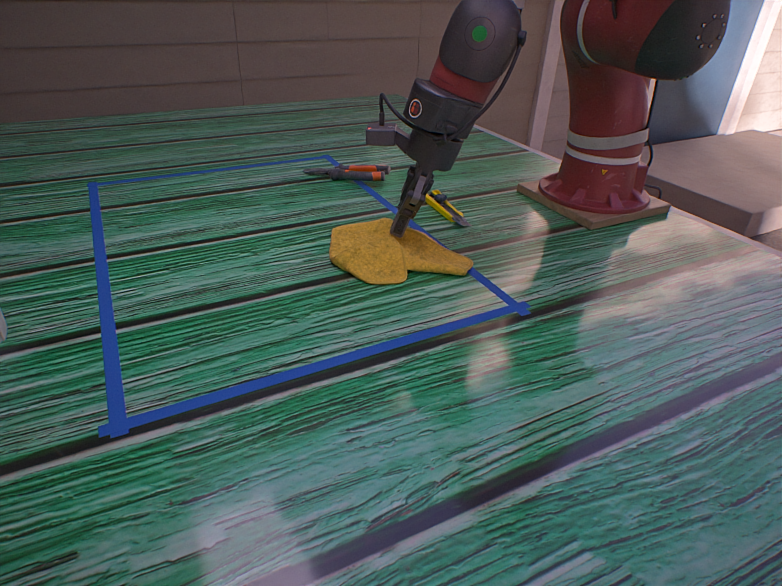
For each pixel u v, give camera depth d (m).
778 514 0.455
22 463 0.477
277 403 0.552
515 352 0.638
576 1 0.818
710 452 0.513
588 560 0.414
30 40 1.914
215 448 0.498
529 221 0.974
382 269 0.784
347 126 1.509
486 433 0.525
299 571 0.400
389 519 0.440
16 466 0.474
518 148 1.373
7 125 1.411
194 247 0.845
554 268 0.822
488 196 1.075
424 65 2.686
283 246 0.858
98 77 2.064
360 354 0.625
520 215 0.996
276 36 2.294
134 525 0.428
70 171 1.125
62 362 0.597
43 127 1.406
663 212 1.021
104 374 0.582
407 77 2.680
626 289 0.774
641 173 0.993
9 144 1.272
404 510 0.448
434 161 0.739
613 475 0.486
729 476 0.489
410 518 0.441
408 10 2.517
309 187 1.088
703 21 0.664
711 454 0.510
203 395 0.558
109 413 0.532
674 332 0.684
